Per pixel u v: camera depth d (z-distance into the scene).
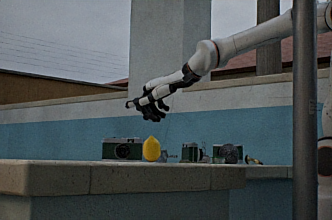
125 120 2.952
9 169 0.757
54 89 8.426
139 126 2.871
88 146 3.158
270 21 1.410
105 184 0.826
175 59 2.729
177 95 2.699
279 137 2.270
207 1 2.861
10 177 0.753
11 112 3.791
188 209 0.998
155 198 0.937
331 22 1.285
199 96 2.597
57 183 0.764
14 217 0.784
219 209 1.063
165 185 0.921
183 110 2.662
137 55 2.930
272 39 1.418
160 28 2.824
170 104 2.727
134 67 2.938
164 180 0.920
